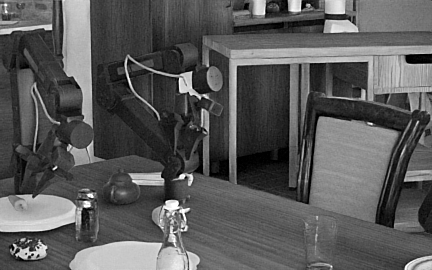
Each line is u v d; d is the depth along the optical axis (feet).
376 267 6.609
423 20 22.227
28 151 7.574
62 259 6.845
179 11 17.661
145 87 17.706
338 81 20.656
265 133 19.511
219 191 8.569
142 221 7.725
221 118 18.703
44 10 18.973
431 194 9.738
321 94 10.212
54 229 7.526
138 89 17.877
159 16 17.393
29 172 7.567
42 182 7.701
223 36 13.591
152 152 17.826
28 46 7.875
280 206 8.095
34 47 7.870
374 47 12.511
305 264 6.704
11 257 6.880
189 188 8.674
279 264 6.714
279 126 19.732
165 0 17.422
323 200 9.923
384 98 22.089
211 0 18.097
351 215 9.640
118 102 8.414
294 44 12.679
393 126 9.402
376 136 9.484
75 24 18.635
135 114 8.315
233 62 12.184
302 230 7.453
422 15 22.227
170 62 7.938
